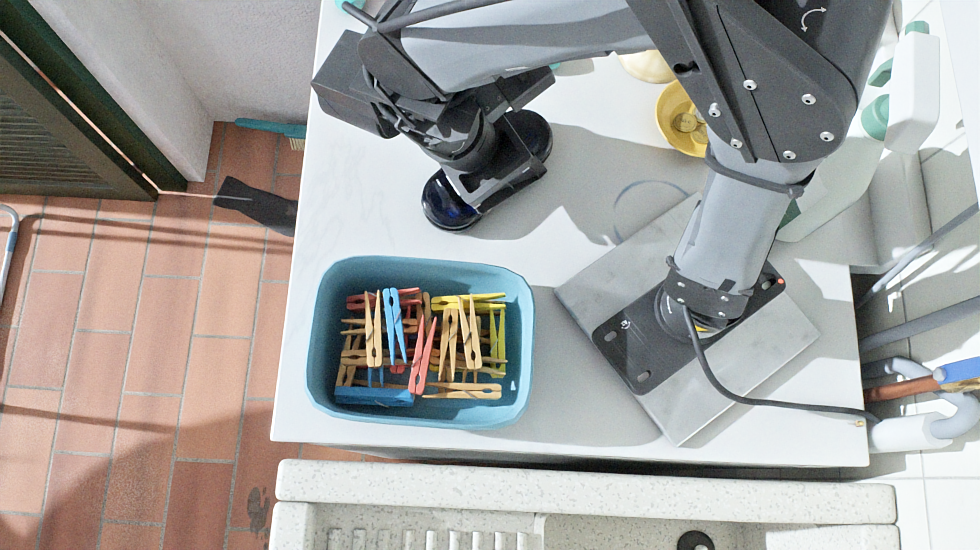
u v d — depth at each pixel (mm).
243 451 1490
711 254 462
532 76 530
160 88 1403
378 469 655
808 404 630
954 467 579
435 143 506
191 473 1476
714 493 653
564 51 343
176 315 1571
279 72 1485
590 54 347
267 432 1501
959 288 586
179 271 1600
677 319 604
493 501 648
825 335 656
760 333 644
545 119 688
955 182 595
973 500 555
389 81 471
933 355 617
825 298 666
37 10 1031
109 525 1443
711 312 550
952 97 601
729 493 653
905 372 630
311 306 657
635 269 660
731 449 626
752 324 647
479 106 545
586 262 673
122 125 1335
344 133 709
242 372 1537
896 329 624
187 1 1264
